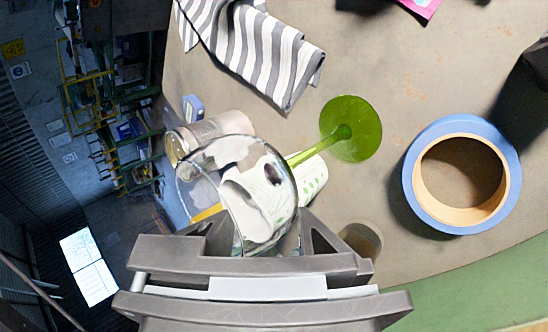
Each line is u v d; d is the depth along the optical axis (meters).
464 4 0.102
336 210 0.276
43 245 4.143
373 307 0.058
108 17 1.277
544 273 0.079
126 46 1.944
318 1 0.182
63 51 2.197
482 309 0.110
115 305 0.062
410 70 0.155
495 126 0.115
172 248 0.081
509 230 0.129
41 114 2.578
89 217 5.096
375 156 0.212
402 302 0.057
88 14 1.142
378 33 0.160
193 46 0.354
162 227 5.119
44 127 2.776
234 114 0.321
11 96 1.961
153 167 4.372
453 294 0.151
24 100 2.180
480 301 0.118
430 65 0.142
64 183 4.034
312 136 0.259
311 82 0.228
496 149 0.110
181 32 0.359
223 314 0.061
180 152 0.285
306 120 0.256
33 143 2.777
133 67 2.196
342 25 0.179
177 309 0.062
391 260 0.240
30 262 3.371
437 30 0.126
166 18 1.628
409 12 0.134
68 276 4.111
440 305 0.154
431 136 0.145
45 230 4.346
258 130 0.322
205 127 0.286
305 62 0.215
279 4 0.212
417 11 0.127
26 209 3.466
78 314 3.760
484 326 0.096
